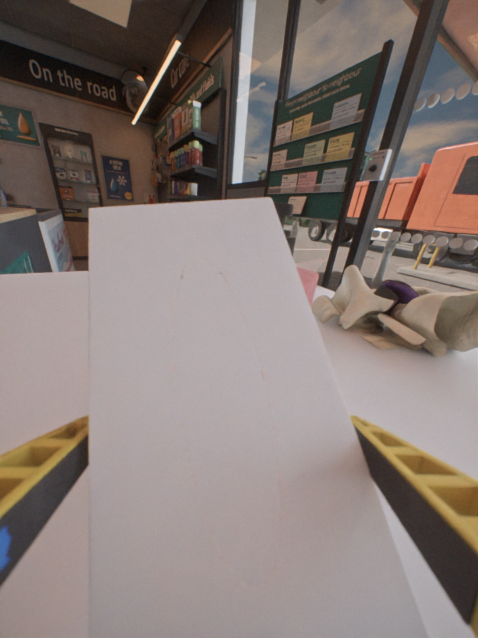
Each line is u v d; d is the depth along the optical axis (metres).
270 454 0.074
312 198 1.339
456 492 0.060
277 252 0.105
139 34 2.779
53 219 1.923
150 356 0.081
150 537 0.063
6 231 0.925
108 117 3.611
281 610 0.061
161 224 0.102
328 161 1.203
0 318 0.330
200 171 2.209
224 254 0.101
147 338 0.083
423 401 0.246
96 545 0.061
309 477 0.073
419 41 0.881
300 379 0.085
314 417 0.080
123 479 0.067
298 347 0.089
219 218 0.108
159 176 3.731
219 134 2.138
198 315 0.089
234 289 0.095
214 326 0.088
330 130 1.175
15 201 3.474
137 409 0.074
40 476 0.057
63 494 0.064
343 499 0.072
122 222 0.100
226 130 2.127
